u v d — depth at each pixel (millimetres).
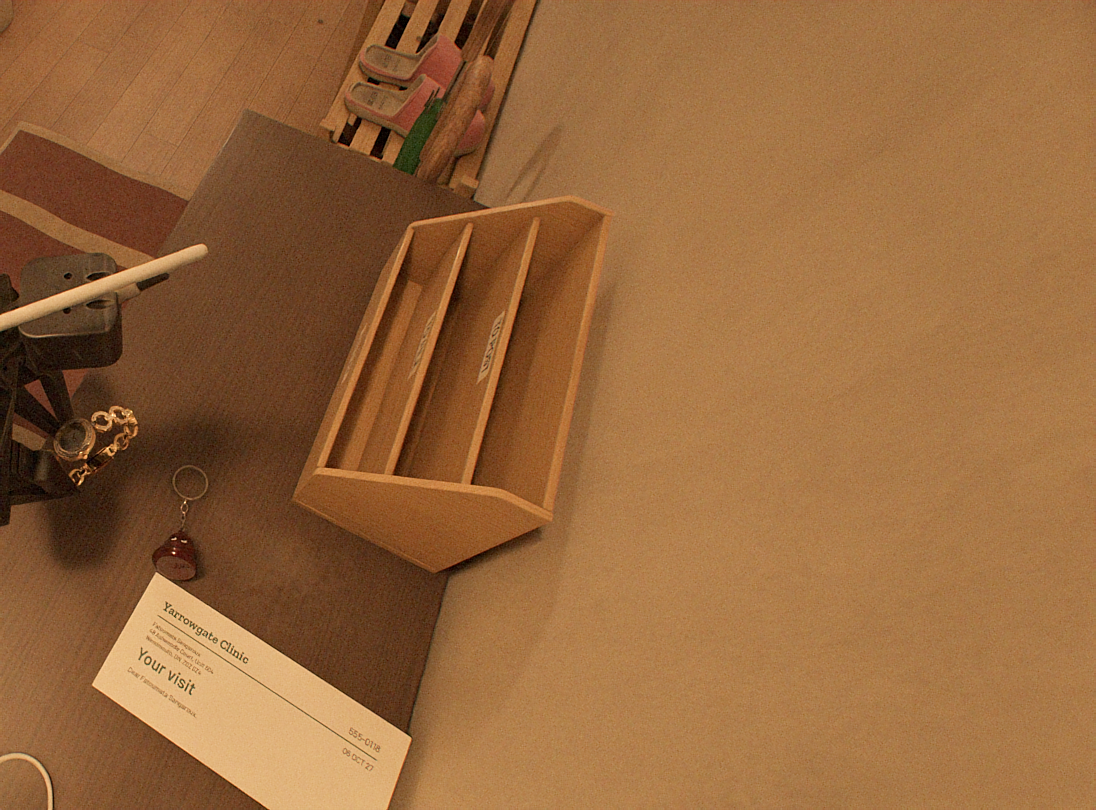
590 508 336
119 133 1736
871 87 272
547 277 468
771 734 193
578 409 395
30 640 412
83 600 425
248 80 1854
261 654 415
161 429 480
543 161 722
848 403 217
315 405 496
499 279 454
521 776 296
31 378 360
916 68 252
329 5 2022
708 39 446
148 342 511
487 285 478
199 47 1903
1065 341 164
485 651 376
